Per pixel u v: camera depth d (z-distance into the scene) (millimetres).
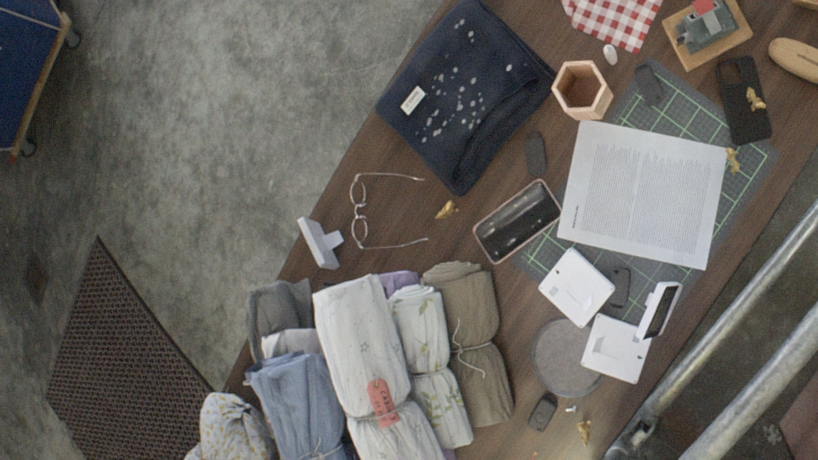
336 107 1895
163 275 1851
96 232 1872
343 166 1129
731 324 1463
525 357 1089
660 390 1460
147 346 1817
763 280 1472
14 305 1846
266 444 998
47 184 1898
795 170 1112
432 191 1121
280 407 849
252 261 1851
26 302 1847
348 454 927
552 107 1132
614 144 1120
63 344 1817
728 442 906
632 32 1141
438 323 977
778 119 1122
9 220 1886
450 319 1018
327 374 908
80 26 1963
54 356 1821
